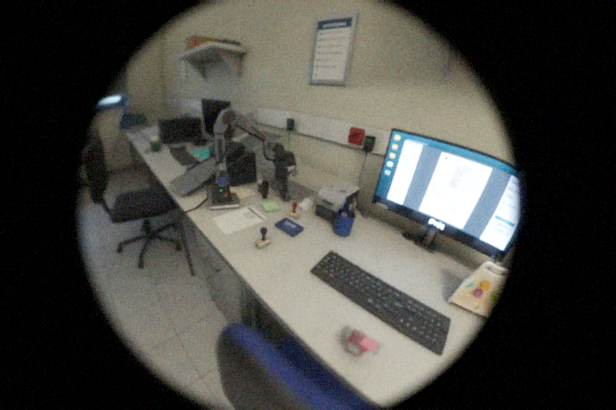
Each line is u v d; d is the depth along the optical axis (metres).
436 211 0.675
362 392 0.356
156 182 2.473
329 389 0.553
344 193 0.886
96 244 1.515
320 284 0.611
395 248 0.809
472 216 0.592
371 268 0.694
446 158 0.597
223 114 0.766
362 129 0.935
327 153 1.150
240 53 1.397
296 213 0.933
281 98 1.273
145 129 2.284
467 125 0.658
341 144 1.070
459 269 0.718
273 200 1.071
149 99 2.875
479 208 0.569
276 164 0.973
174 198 0.978
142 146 1.779
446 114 0.698
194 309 1.198
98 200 1.135
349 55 0.877
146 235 1.571
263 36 1.216
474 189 0.565
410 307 0.534
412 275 0.677
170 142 1.900
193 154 1.664
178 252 1.618
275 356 0.246
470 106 0.629
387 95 0.833
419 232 0.907
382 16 0.722
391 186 0.768
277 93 1.285
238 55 1.413
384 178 0.777
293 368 0.238
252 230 0.817
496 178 0.507
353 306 0.551
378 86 0.847
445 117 0.704
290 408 0.199
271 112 1.347
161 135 1.896
